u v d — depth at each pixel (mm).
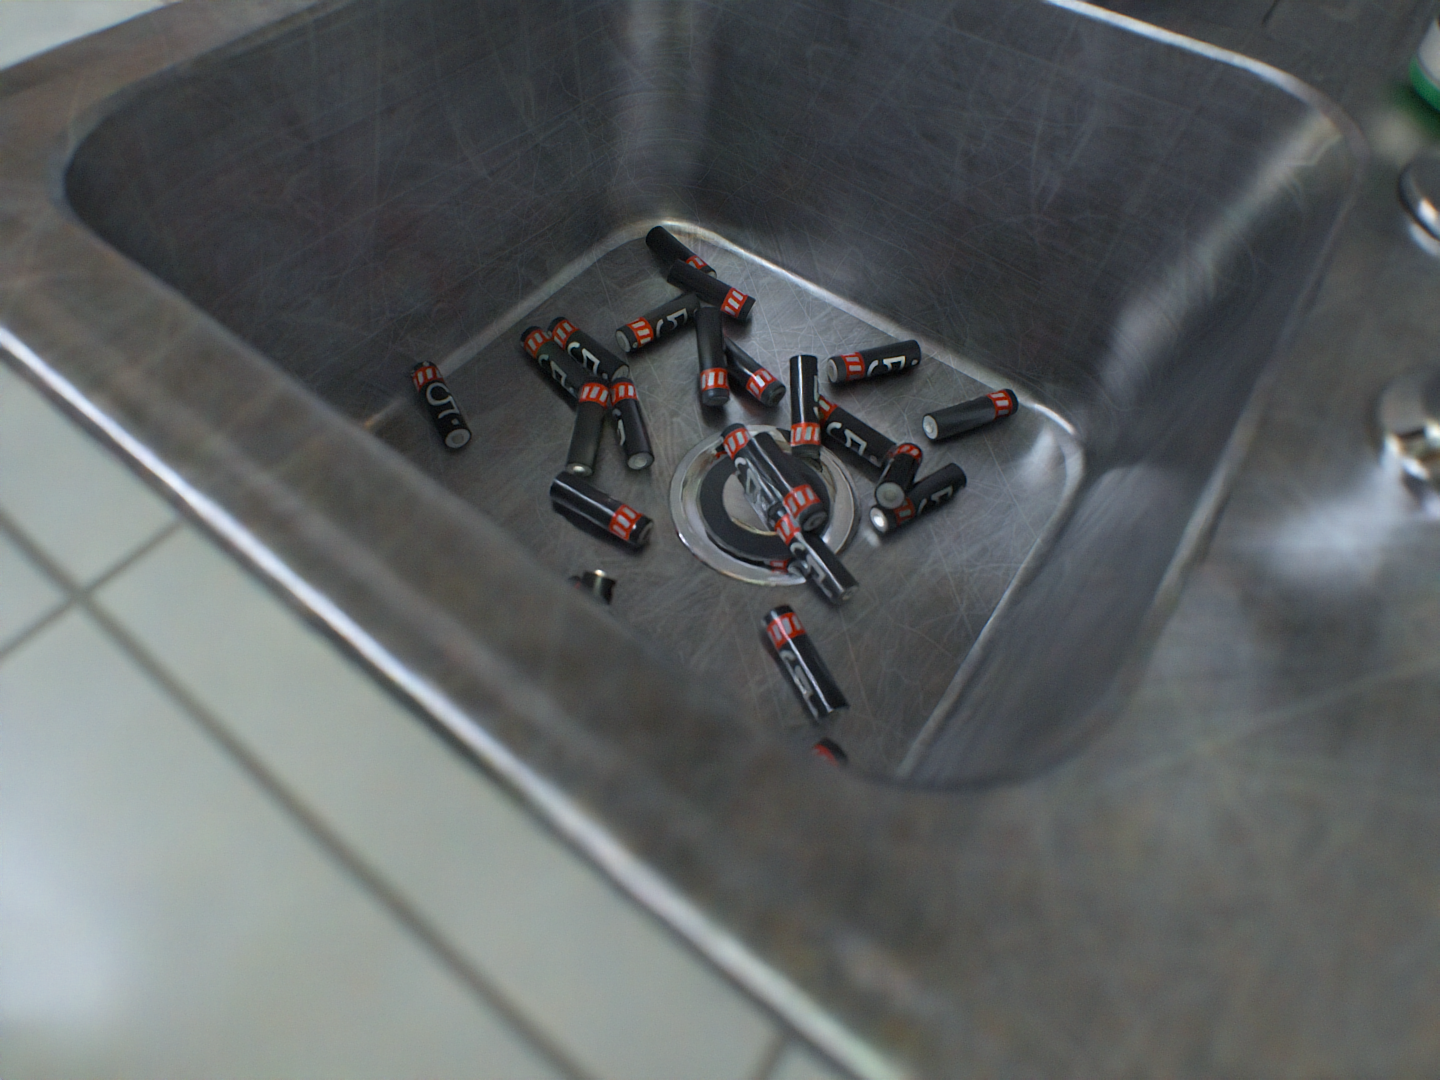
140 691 150
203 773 142
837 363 424
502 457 398
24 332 194
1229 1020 125
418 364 409
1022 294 403
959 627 357
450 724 146
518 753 143
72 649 154
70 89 254
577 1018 124
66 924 128
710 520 382
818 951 127
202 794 140
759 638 350
